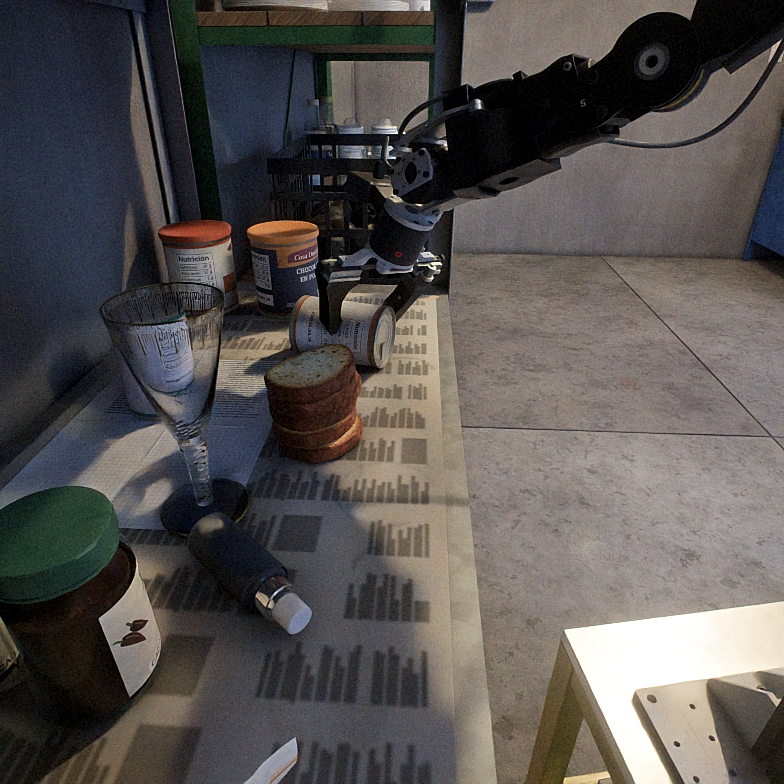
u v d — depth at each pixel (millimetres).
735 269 3319
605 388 2052
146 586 388
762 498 1520
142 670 308
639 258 3505
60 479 489
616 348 2352
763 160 3224
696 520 1445
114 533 281
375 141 1422
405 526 440
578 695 590
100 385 637
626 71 387
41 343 591
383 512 454
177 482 486
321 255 1112
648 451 1710
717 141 3190
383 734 301
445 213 881
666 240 3483
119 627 284
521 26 2971
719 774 478
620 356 2285
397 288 683
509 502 1505
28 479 489
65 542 261
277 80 1506
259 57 1336
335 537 430
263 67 1372
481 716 310
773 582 1267
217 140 1081
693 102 3100
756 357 2282
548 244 3538
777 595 1235
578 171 3314
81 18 639
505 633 1152
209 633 355
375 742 297
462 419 1866
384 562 408
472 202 3438
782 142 3114
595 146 3241
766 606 643
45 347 598
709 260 3477
